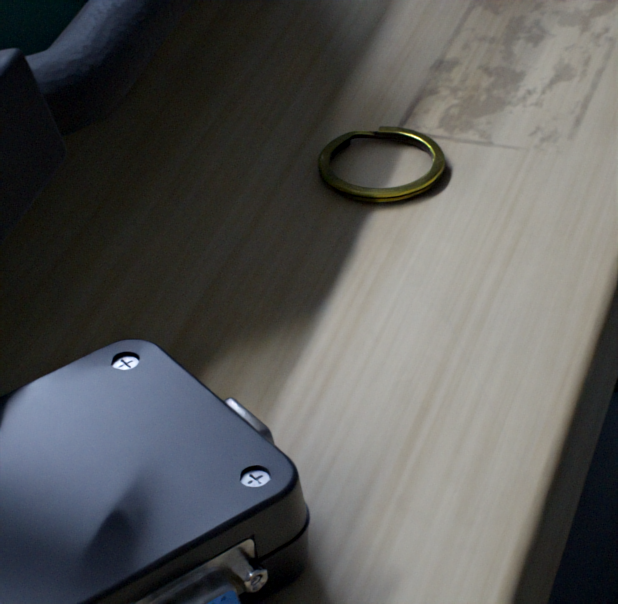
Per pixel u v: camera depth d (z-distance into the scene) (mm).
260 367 379
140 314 397
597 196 425
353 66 482
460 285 399
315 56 487
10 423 329
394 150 446
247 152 449
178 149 452
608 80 469
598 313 389
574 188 428
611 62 476
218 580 305
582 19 496
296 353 383
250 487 312
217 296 401
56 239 422
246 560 310
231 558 309
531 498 343
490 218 420
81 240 421
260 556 313
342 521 340
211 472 316
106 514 309
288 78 478
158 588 301
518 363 376
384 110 462
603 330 387
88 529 306
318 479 350
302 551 322
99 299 402
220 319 394
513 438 357
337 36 496
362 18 503
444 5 507
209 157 448
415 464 352
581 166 436
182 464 318
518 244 411
